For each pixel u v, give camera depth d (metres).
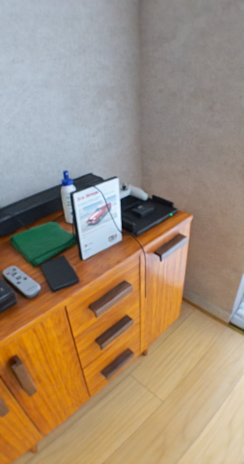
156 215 0.874
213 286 1.346
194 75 0.956
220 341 1.283
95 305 0.685
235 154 0.985
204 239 1.267
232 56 0.827
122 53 1.011
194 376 1.140
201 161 1.105
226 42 0.817
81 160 1.081
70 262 0.720
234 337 1.295
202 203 1.191
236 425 0.943
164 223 0.863
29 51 0.764
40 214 0.899
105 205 0.699
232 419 0.965
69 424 0.983
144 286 0.853
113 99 1.074
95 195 0.664
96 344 0.781
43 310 0.584
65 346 0.679
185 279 1.473
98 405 1.050
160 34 0.966
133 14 0.965
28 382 0.580
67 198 0.832
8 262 0.727
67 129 0.980
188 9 0.844
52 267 0.688
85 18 0.840
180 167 1.193
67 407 0.802
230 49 0.820
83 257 0.720
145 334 0.996
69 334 0.673
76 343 0.708
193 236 1.308
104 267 0.699
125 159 1.256
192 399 1.053
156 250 0.818
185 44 0.920
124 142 1.211
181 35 0.912
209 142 1.041
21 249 0.751
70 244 0.769
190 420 0.979
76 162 1.067
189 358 1.218
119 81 1.058
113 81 1.037
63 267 0.686
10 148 0.853
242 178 1.007
